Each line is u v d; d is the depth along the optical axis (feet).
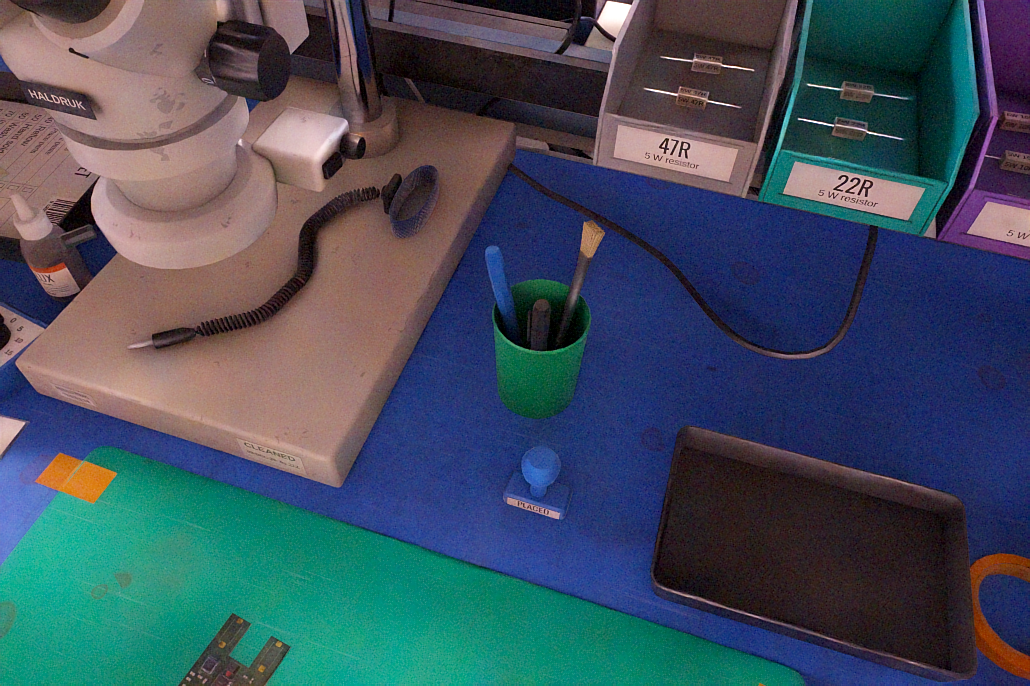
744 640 1.604
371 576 1.666
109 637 1.572
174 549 1.695
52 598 1.621
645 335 2.128
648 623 1.615
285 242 2.120
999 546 1.751
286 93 2.576
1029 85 1.891
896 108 1.866
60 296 2.122
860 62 1.978
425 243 2.130
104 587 1.638
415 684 1.528
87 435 1.884
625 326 2.147
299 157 1.458
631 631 1.604
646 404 1.980
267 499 1.778
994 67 1.885
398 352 1.933
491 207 2.454
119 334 1.899
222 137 1.266
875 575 1.687
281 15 1.425
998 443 1.928
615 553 1.719
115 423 1.907
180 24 1.039
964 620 1.575
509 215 2.432
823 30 1.947
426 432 1.911
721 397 1.999
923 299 2.239
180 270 2.043
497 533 1.744
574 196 2.497
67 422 1.906
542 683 1.534
